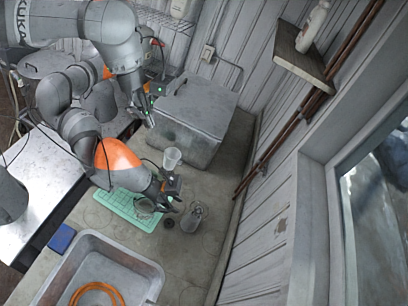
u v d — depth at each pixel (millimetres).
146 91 566
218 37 1386
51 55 1540
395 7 389
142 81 552
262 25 1239
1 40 361
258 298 488
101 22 396
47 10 364
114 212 895
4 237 725
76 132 677
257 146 1319
